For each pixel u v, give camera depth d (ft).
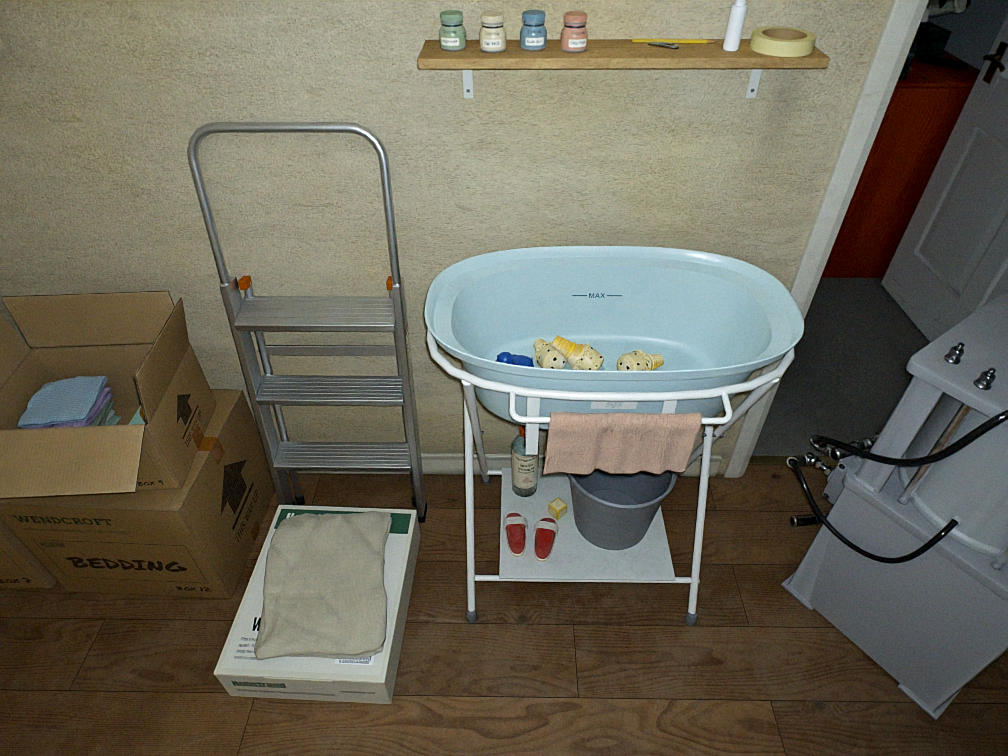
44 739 4.932
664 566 5.550
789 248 4.993
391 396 5.536
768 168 4.557
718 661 5.352
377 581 5.306
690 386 3.957
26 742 4.917
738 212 4.792
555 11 3.904
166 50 4.089
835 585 5.337
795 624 5.591
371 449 6.041
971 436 3.745
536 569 5.536
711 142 4.436
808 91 4.197
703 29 3.958
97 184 4.720
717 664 5.333
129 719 5.037
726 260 4.669
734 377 4.009
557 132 4.406
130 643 5.500
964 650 4.545
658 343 5.079
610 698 5.134
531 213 4.824
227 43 4.055
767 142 4.430
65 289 5.367
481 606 5.737
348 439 6.590
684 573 5.972
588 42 3.943
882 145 8.341
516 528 5.778
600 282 4.875
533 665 5.337
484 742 4.897
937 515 4.436
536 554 5.587
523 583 5.905
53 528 5.144
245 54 4.098
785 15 3.899
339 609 5.108
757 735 4.922
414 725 4.991
